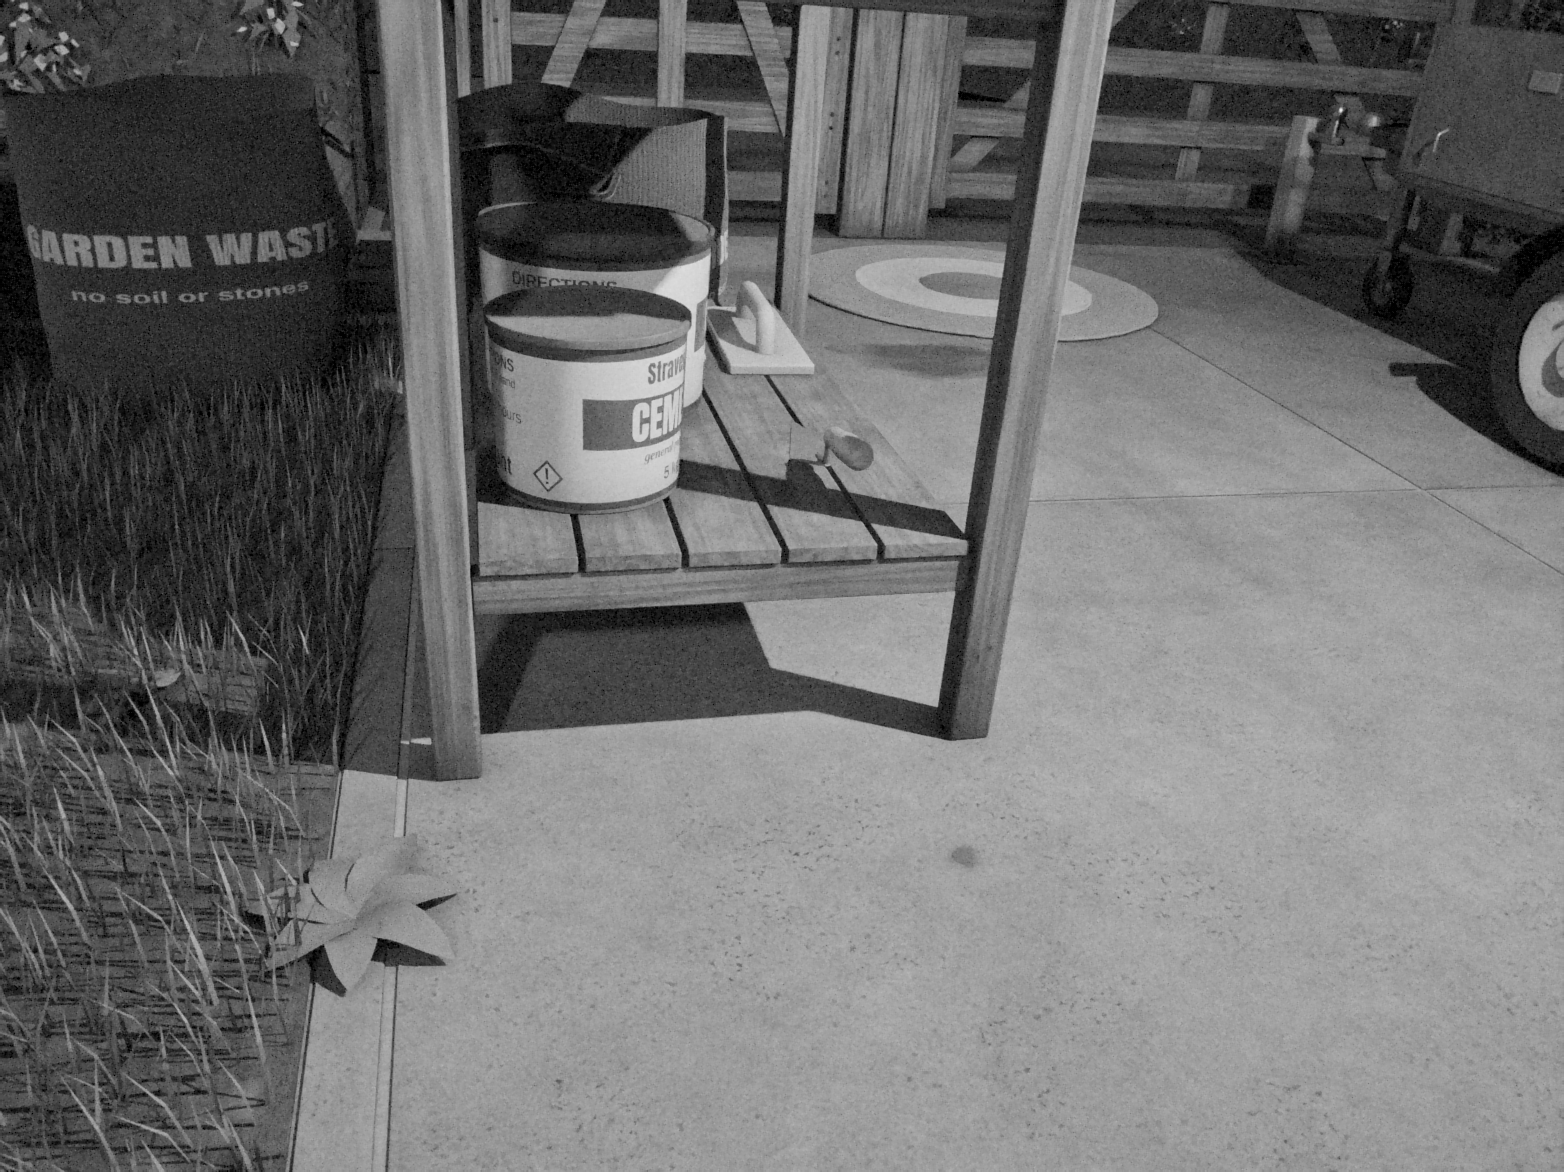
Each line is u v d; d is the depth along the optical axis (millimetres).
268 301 1852
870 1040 892
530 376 1079
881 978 948
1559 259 2053
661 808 1118
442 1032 871
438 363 946
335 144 1937
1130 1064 887
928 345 2529
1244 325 2877
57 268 1753
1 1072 795
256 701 1217
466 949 945
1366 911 1053
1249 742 1280
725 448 1311
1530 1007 960
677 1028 890
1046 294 1035
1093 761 1230
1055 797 1172
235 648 1252
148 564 1456
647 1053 868
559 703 1259
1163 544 1717
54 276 1765
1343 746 1285
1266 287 3271
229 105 2091
